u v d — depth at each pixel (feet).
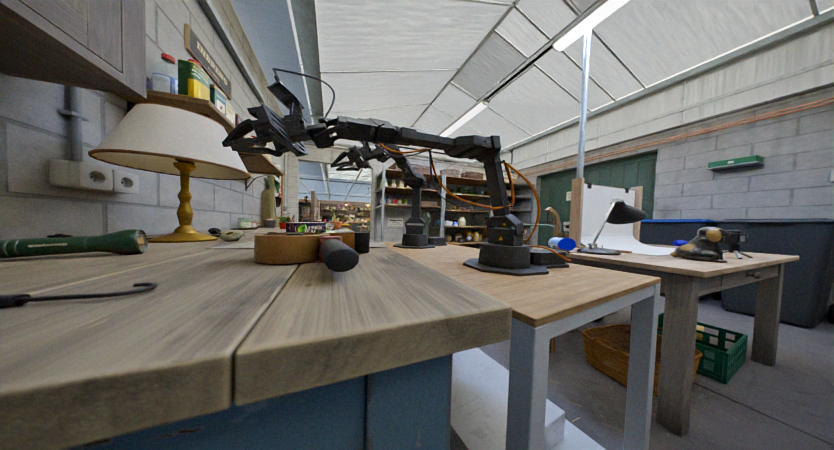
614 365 3.073
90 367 0.270
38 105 1.531
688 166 7.519
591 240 4.253
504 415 1.839
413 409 0.524
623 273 1.688
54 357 0.288
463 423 1.759
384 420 0.497
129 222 2.233
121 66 1.428
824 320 5.281
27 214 1.485
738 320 5.198
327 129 1.210
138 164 1.858
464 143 1.519
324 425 0.467
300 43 6.468
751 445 2.208
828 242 4.541
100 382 0.256
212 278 0.686
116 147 1.399
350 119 1.254
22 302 0.448
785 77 6.006
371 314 0.438
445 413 0.560
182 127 1.598
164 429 0.369
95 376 0.256
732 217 6.676
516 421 0.915
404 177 3.021
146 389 0.271
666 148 8.025
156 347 0.314
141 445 0.359
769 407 2.682
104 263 0.883
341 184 27.265
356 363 0.369
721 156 6.883
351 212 31.227
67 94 1.696
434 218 12.793
